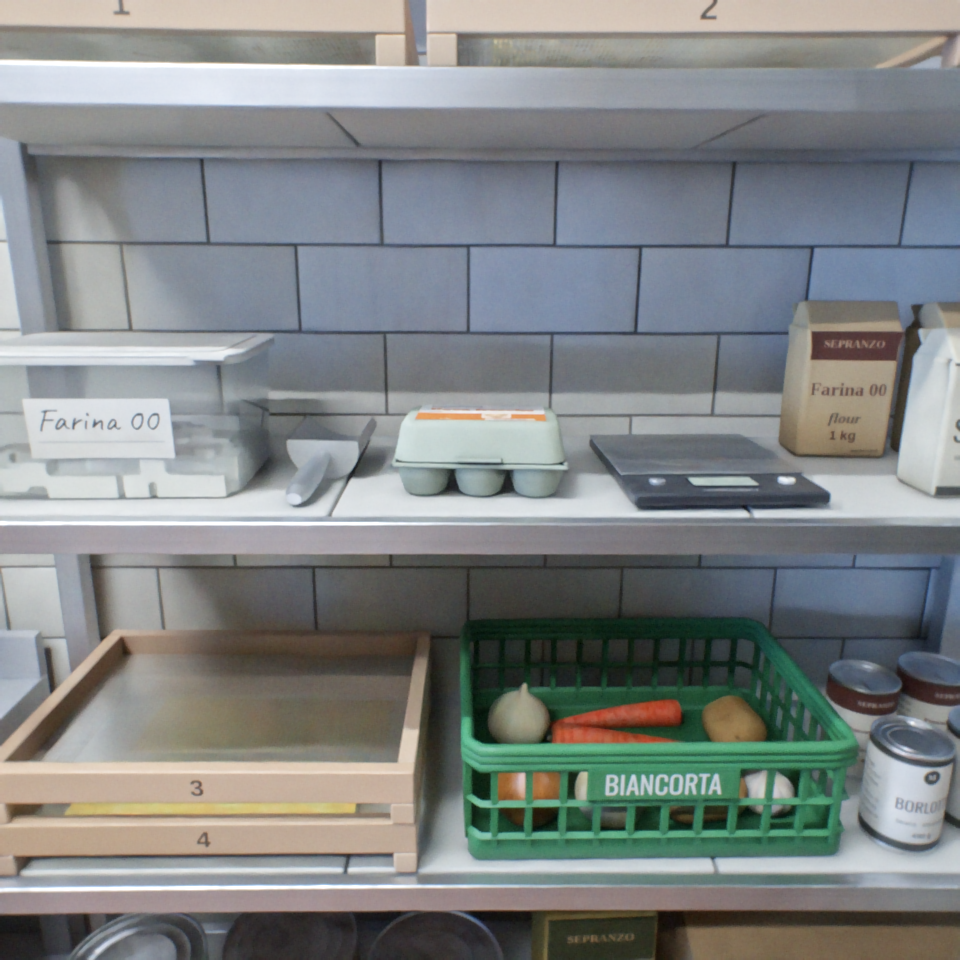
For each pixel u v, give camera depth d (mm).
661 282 947
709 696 1044
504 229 930
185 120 700
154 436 695
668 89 576
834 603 1060
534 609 1059
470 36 586
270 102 576
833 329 835
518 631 1009
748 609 1062
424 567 1044
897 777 787
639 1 572
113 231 926
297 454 775
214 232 928
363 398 982
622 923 870
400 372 973
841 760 763
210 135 789
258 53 673
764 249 938
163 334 811
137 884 762
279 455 872
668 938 997
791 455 883
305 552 668
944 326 816
